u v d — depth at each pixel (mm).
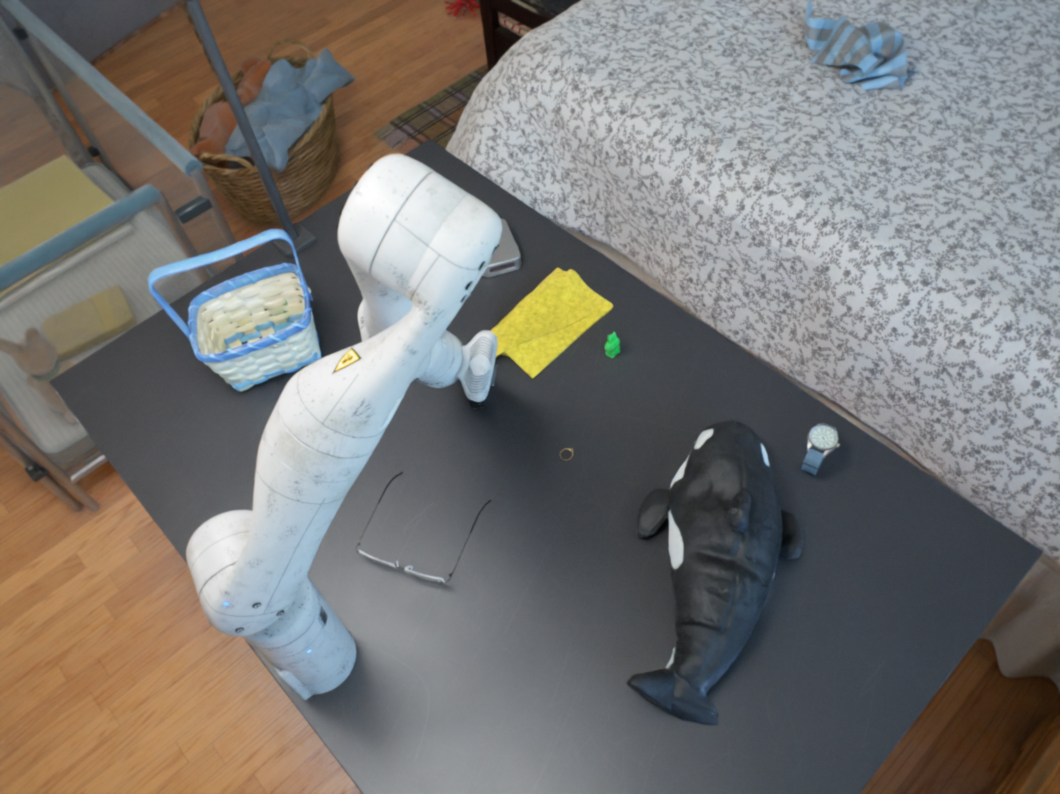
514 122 1832
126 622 1952
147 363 1395
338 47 3253
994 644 1762
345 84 2763
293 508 739
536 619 1096
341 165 2844
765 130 1575
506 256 1438
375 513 1202
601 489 1199
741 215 1517
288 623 906
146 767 1763
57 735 1814
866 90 1622
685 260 1689
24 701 1862
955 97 1581
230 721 1805
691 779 973
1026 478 1340
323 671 1014
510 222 1526
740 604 1014
